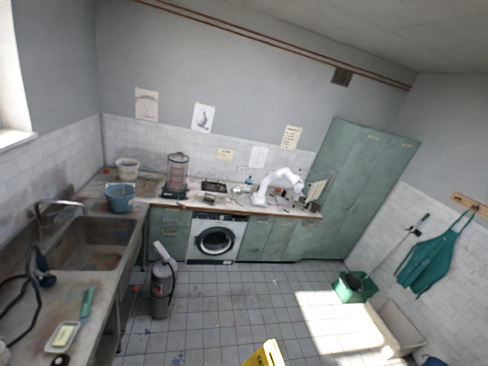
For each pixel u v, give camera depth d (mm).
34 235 1254
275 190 2595
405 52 1824
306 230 2430
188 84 1974
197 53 1864
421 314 2020
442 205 1975
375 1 1143
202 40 1824
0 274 1024
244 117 2233
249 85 2082
